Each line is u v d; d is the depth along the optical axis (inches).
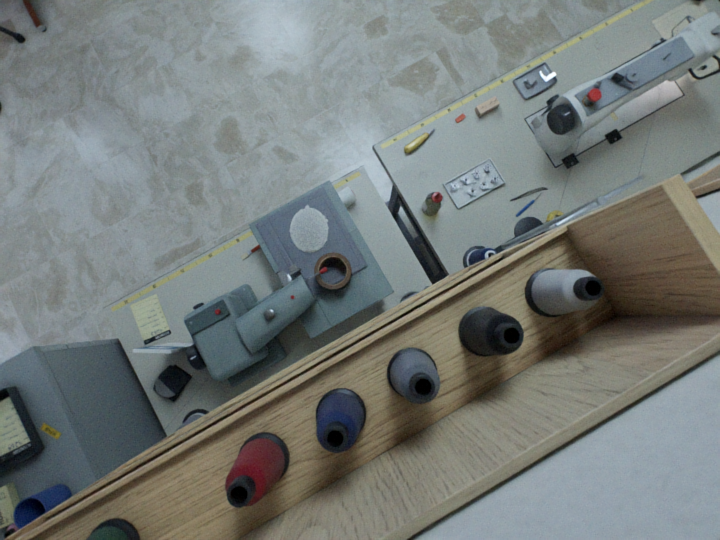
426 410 14.61
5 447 39.66
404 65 85.48
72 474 39.64
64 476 39.63
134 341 50.25
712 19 44.41
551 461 9.51
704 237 10.05
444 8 86.75
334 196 47.90
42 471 39.67
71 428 40.12
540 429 10.11
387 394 14.67
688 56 44.18
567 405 10.53
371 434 14.53
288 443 14.50
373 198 52.03
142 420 50.77
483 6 86.79
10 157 83.54
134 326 50.43
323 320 46.53
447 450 11.85
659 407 9.24
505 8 86.74
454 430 12.98
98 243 81.75
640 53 53.97
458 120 52.86
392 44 85.94
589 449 9.17
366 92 84.89
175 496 14.32
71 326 80.10
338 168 83.27
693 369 9.95
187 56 85.71
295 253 47.16
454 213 51.83
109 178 83.08
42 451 39.86
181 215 82.31
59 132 84.06
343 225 47.46
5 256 81.50
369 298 46.70
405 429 14.55
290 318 42.80
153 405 49.48
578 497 7.92
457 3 86.86
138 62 85.58
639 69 44.03
